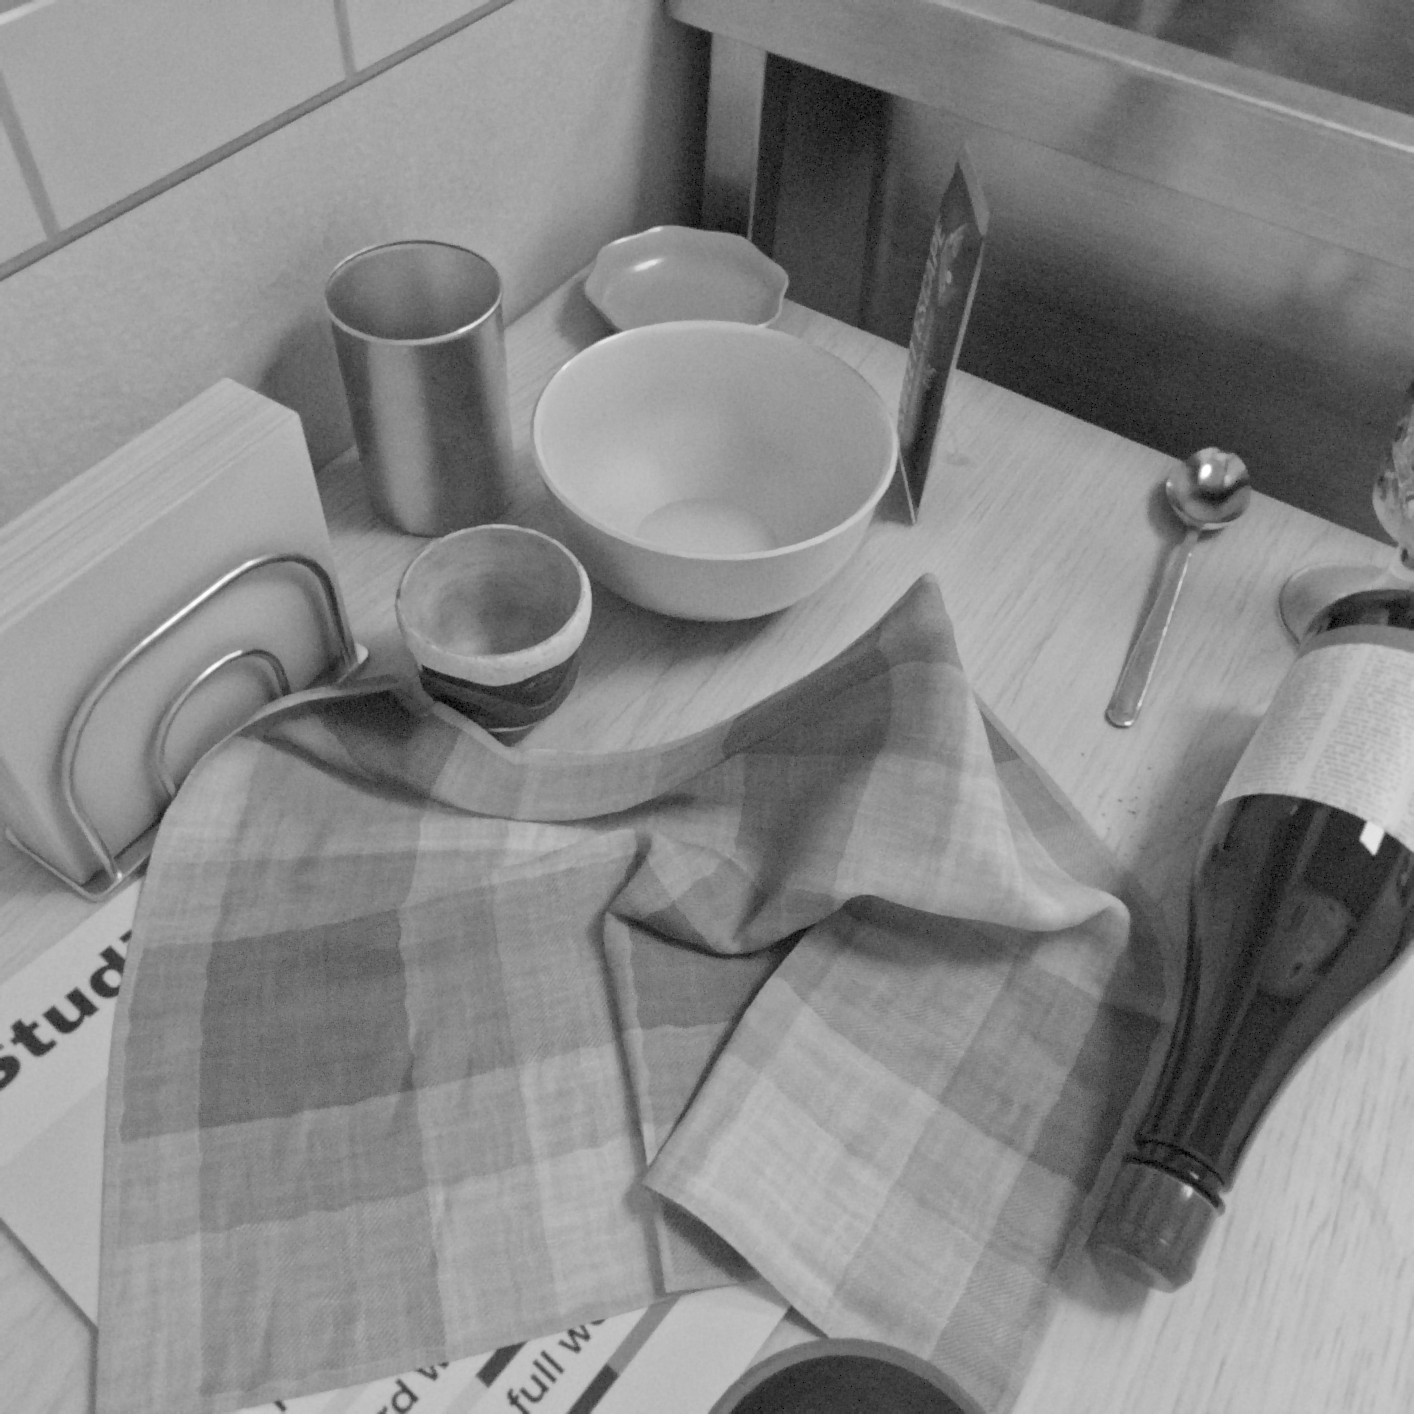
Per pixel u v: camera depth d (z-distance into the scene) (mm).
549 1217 407
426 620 518
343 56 528
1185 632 587
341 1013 446
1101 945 475
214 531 447
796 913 455
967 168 521
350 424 638
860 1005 460
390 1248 399
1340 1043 463
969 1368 389
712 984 458
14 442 477
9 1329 384
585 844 473
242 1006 446
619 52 687
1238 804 454
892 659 446
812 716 471
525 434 651
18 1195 404
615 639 567
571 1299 392
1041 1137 435
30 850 482
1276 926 422
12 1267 395
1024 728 547
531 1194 411
